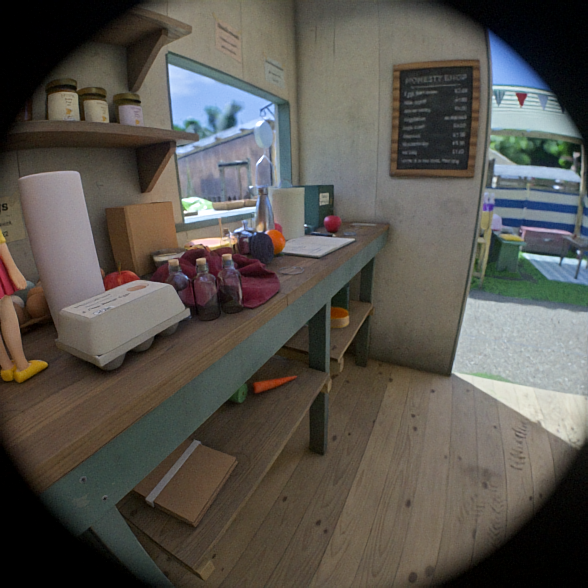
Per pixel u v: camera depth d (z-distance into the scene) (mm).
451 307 1547
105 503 269
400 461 1158
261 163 4993
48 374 330
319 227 1460
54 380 319
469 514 904
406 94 1294
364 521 930
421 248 1523
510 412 1356
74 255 393
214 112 21524
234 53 1057
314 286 714
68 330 326
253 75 1187
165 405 338
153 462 328
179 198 958
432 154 1336
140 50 658
